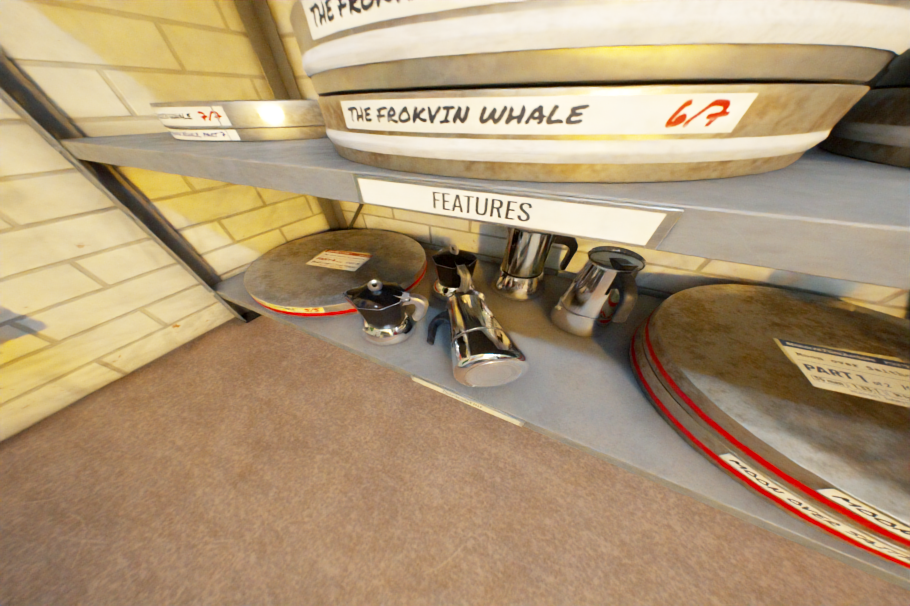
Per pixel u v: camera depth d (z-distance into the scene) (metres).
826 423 0.253
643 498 0.367
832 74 0.111
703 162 0.129
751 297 0.414
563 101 0.109
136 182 0.457
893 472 0.219
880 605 0.287
